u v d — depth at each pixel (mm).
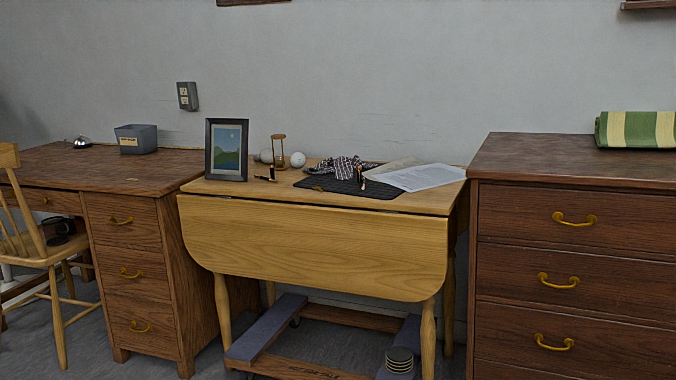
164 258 1833
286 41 2014
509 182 1368
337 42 1937
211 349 2157
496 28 1718
